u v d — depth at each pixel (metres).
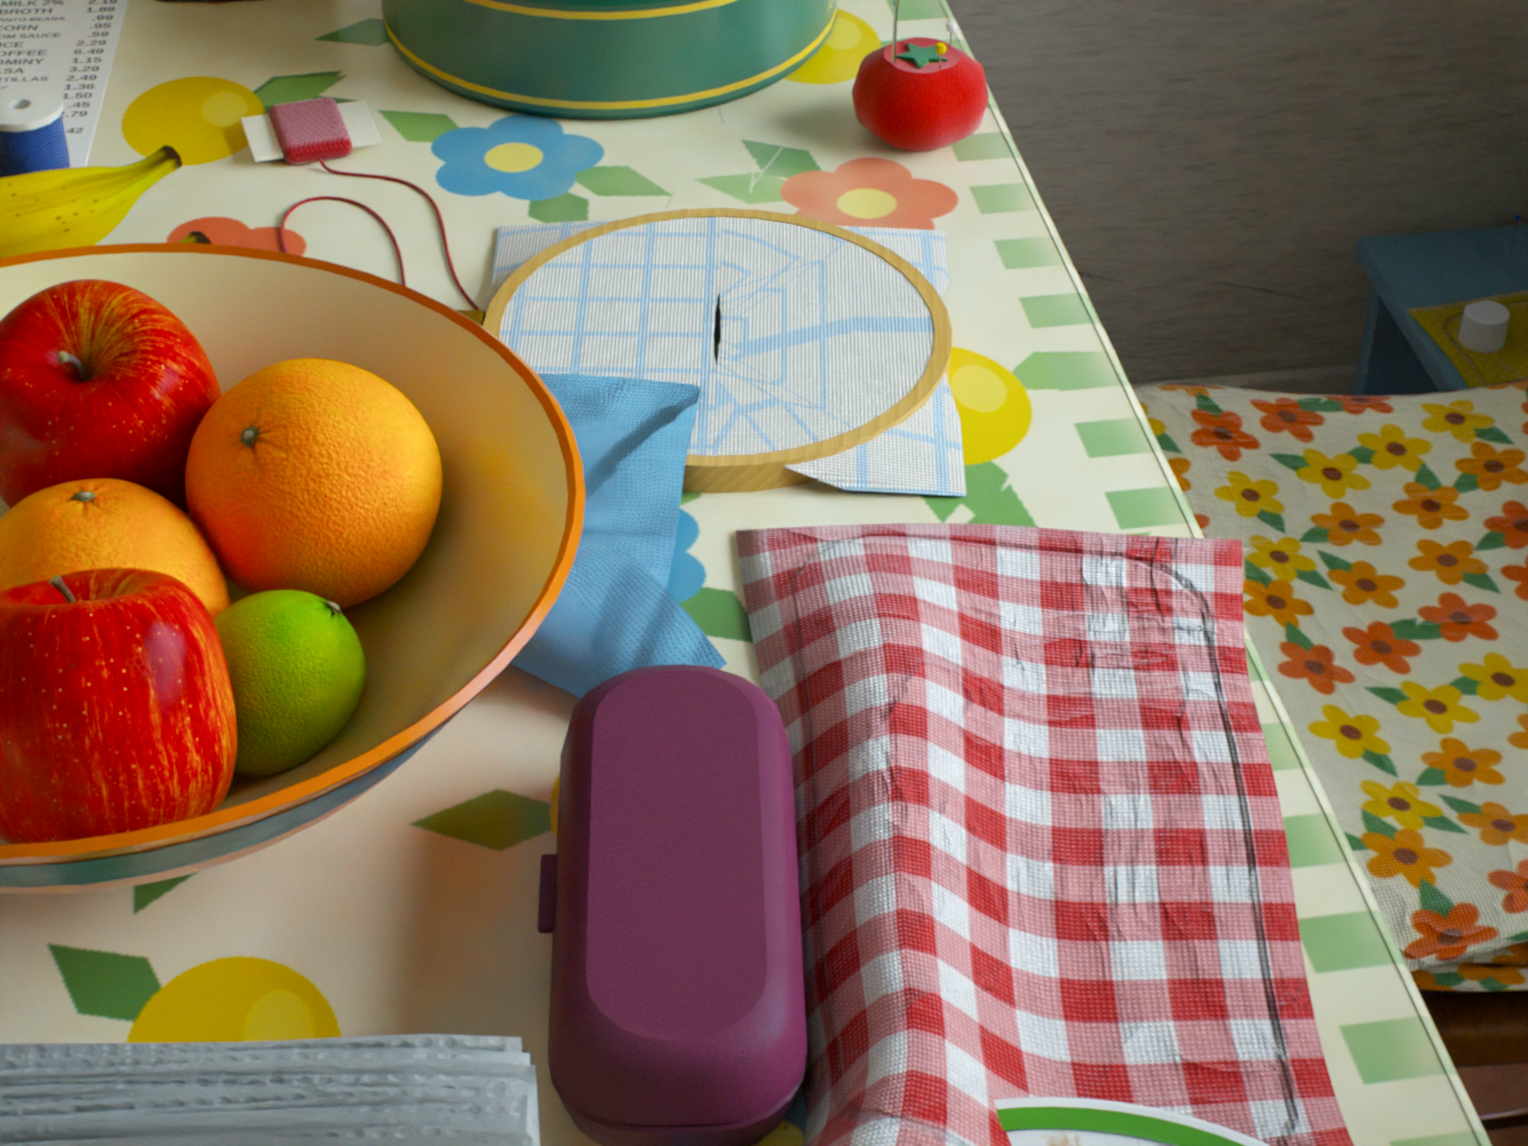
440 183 1.083
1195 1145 0.687
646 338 0.979
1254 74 2.008
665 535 0.903
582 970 0.701
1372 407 1.443
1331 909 0.776
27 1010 0.744
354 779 0.706
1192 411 1.420
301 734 0.774
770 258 1.021
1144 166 2.041
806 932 0.755
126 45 1.171
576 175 1.088
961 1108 0.684
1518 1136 1.682
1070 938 0.761
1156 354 2.147
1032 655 0.856
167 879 0.783
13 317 0.824
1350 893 0.781
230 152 1.101
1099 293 2.103
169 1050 0.553
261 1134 0.534
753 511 0.919
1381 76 2.026
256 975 0.754
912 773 0.780
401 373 0.865
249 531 0.793
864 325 0.987
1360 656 1.288
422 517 0.811
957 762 0.797
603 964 0.702
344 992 0.750
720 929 0.712
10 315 0.826
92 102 1.132
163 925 0.769
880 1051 0.695
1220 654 0.859
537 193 1.077
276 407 0.796
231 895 0.778
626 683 0.787
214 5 1.200
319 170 1.090
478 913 0.773
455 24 1.114
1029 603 0.877
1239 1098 0.717
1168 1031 0.736
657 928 0.712
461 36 1.115
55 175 1.013
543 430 0.817
